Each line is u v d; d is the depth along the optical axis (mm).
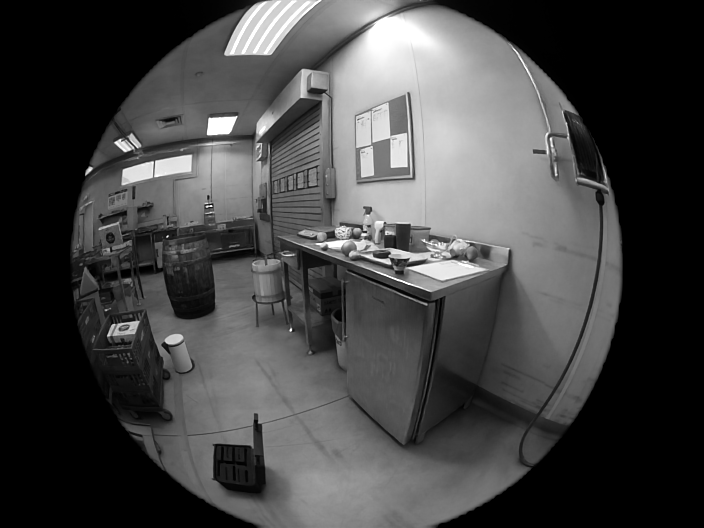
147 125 2885
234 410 1310
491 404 1224
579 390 648
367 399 1288
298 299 3228
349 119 2125
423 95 1371
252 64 2177
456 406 1187
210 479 702
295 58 2223
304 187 3027
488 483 634
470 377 1172
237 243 5484
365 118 1893
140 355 995
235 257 5812
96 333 966
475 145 1167
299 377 1718
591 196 626
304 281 1879
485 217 1217
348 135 2182
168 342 1516
